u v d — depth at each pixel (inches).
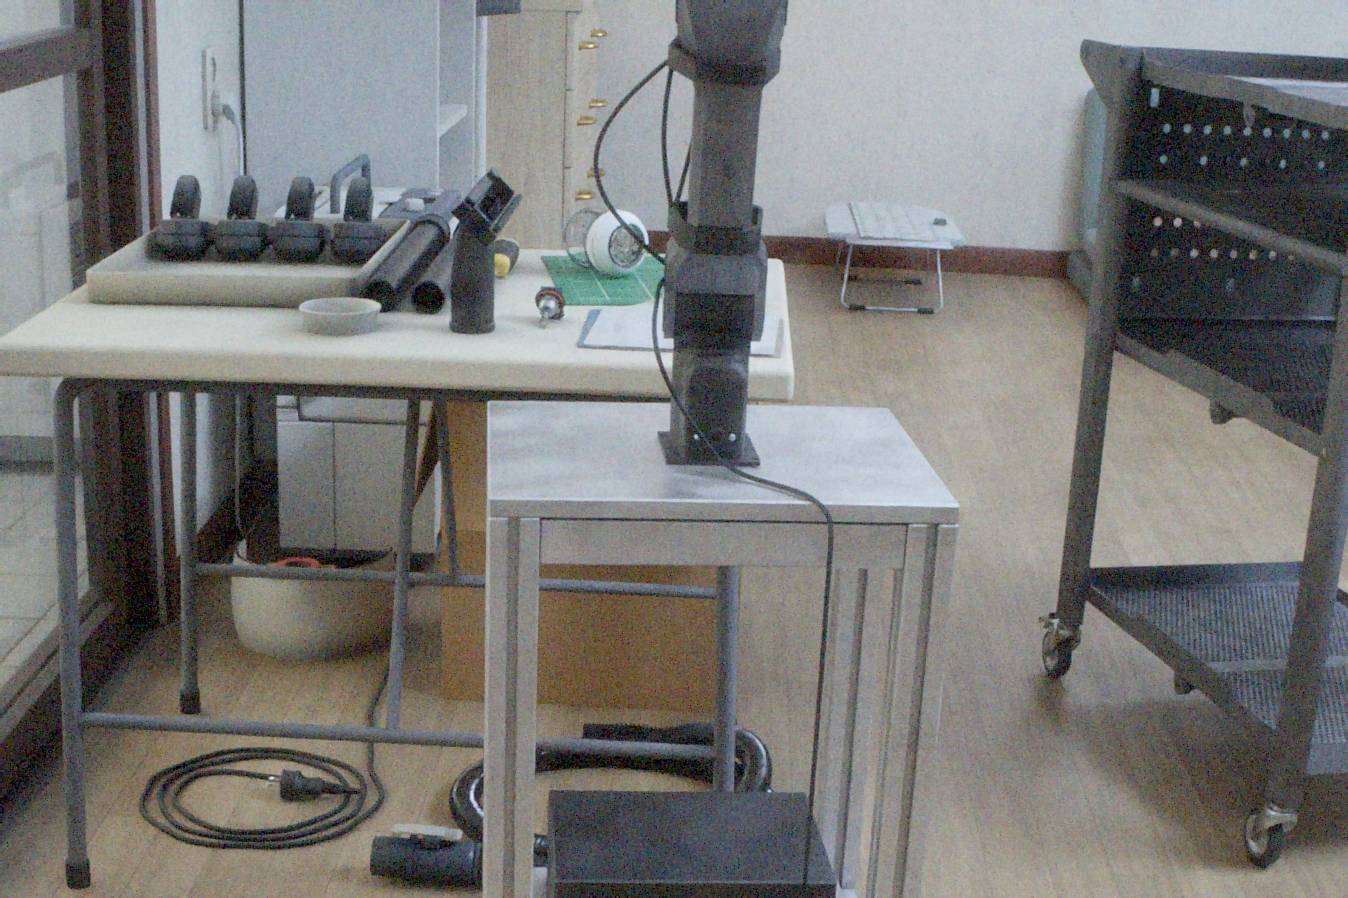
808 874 71.64
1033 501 149.58
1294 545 141.54
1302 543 142.04
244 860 94.44
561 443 68.97
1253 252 184.19
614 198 236.56
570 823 75.14
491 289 81.93
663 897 71.29
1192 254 182.14
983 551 138.29
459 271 81.31
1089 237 220.10
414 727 108.94
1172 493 152.64
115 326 83.28
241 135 126.68
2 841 95.86
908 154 230.83
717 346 66.56
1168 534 143.01
